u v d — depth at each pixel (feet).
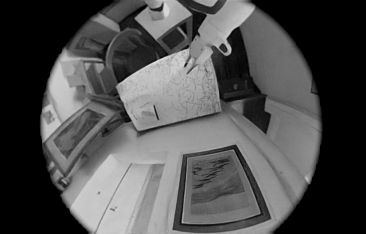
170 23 1.227
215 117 2.359
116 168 2.591
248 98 2.448
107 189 1.848
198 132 1.977
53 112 1.090
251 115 2.769
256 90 2.724
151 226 0.513
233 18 0.255
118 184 2.376
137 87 2.008
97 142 3.391
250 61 2.748
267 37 1.149
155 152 1.823
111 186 2.054
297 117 1.031
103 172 1.820
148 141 2.339
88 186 1.162
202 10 0.273
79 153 0.970
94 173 1.520
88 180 1.269
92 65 2.183
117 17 1.582
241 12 0.186
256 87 2.656
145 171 4.118
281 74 1.446
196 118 2.707
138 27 2.428
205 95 1.965
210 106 2.095
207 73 1.683
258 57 2.164
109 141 3.641
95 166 1.837
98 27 1.209
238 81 2.878
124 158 2.265
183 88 1.938
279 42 0.854
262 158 0.821
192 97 2.032
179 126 2.578
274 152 0.721
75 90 2.189
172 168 1.280
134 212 2.232
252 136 1.144
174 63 1.641
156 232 0.449
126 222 1.663
